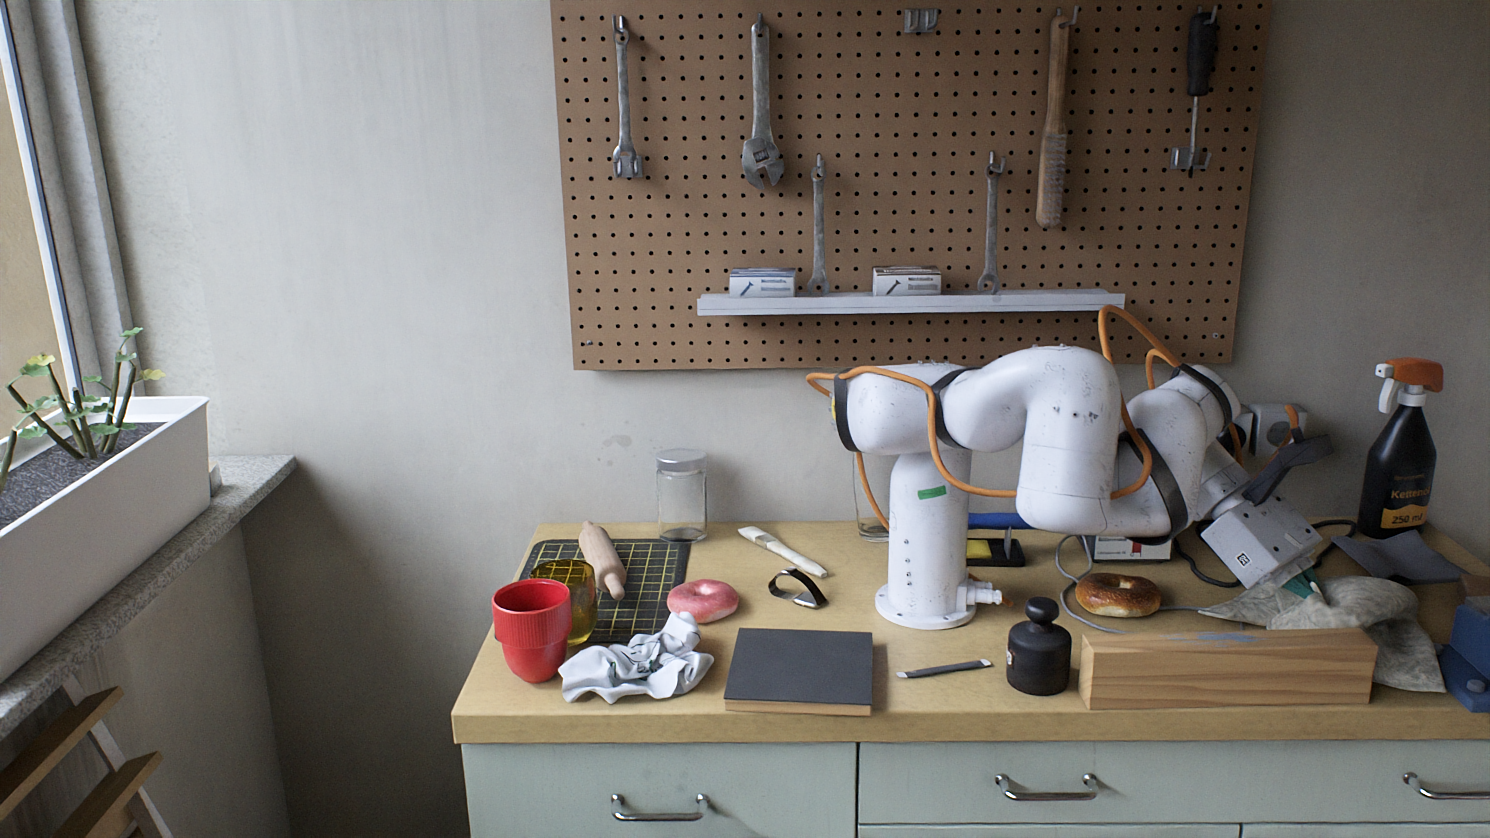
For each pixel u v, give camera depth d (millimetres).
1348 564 1574
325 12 1541
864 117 1547
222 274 1652
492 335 1673
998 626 1427
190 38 1554
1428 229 1603
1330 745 1280
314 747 1892
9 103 1580
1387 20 1520
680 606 1443
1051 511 1078
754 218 1591
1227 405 1285
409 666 1843
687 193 1582
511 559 1782
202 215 1627
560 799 1319
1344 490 1723
